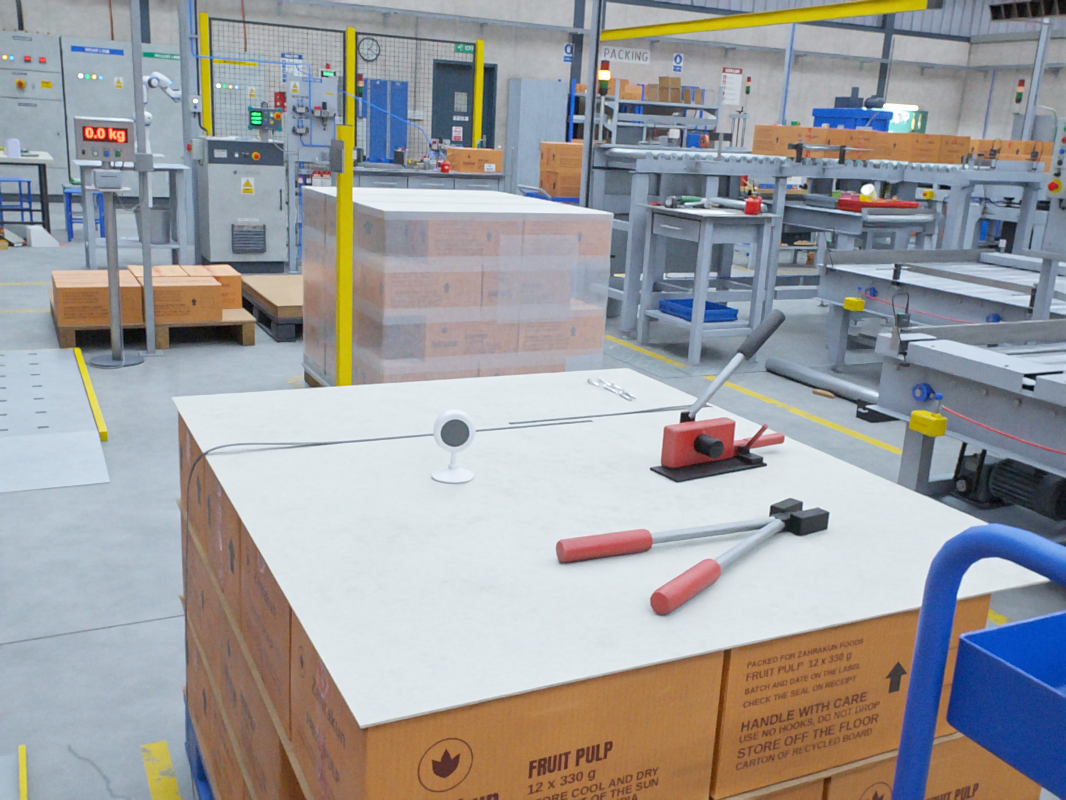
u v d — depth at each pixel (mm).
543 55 15964
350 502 1465
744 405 5118
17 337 5703
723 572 1300
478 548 1331
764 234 5922
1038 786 1460
